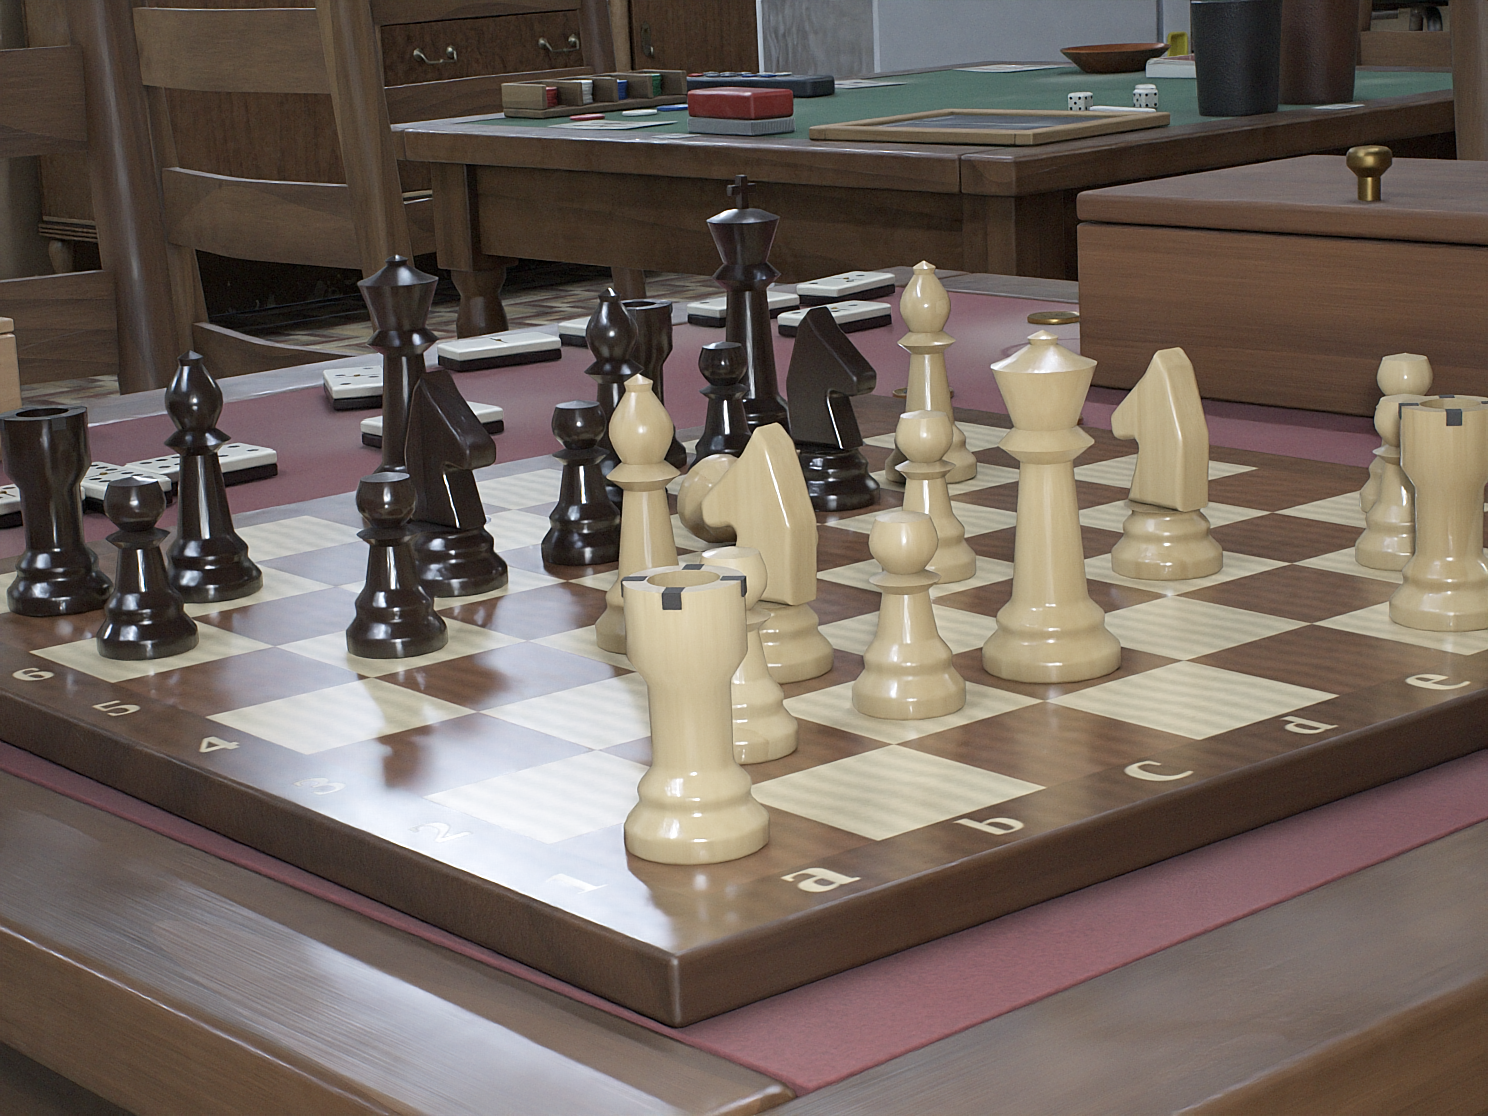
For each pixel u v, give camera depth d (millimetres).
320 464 1050
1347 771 613
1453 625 688
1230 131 2204
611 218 2486
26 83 1564
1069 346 1228
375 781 613
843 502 855
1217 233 1069
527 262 7648
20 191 6680
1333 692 644
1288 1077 480
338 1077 496
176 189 2203
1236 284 1067
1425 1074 504
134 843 626
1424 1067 503
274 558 830
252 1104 515
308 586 794
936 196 2189
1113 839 570
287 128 6514
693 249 2412
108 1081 556
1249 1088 474
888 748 618
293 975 544
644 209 2451
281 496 996
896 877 538
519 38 6950
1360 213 1022
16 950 576
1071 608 666
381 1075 495
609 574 790
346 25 1935
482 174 2613
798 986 524
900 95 2717
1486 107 1511
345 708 670
